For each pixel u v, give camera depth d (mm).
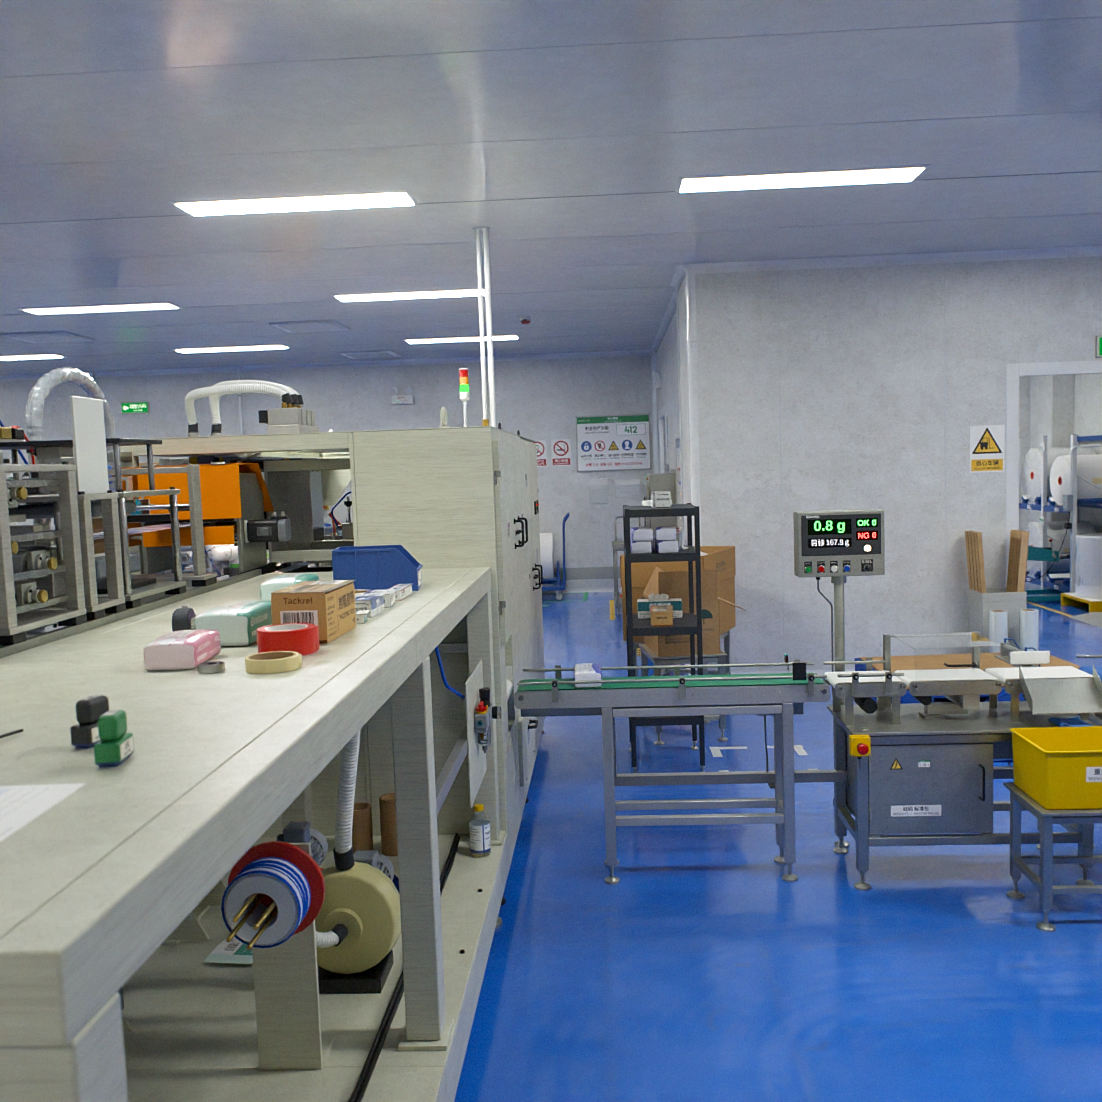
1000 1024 2909
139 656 2056
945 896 3761
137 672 1885
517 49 3469
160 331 9780
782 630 7578
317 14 3156
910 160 4947
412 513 3674
